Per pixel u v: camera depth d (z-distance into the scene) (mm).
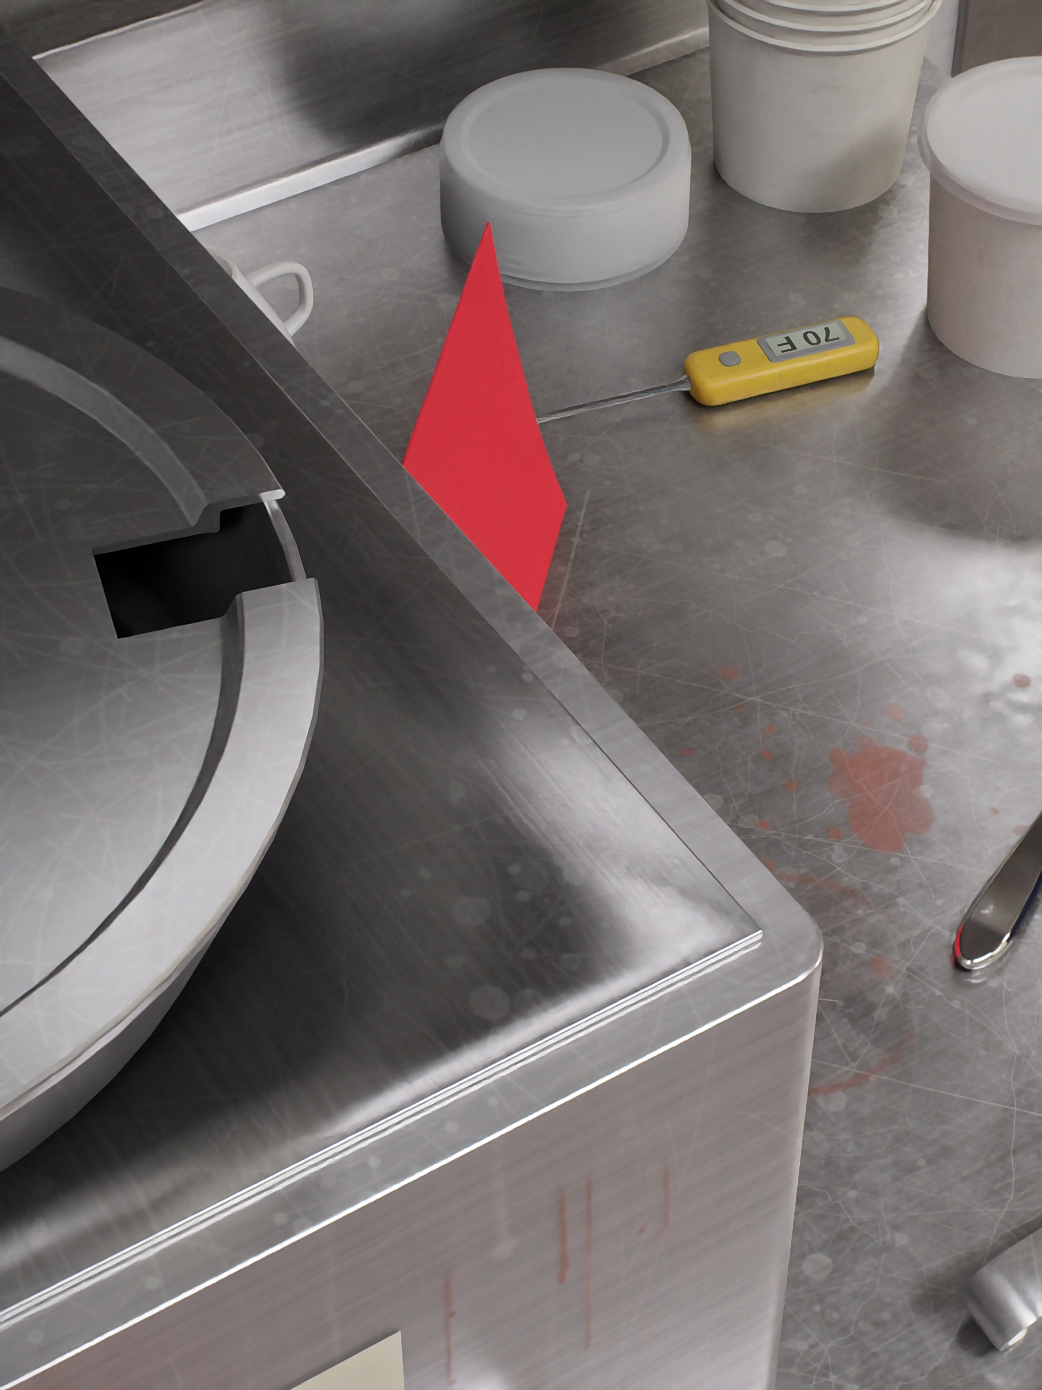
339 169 1188
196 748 535
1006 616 999
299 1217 514
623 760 594
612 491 1047
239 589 593
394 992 547
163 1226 509
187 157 1145
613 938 556
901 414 1077
